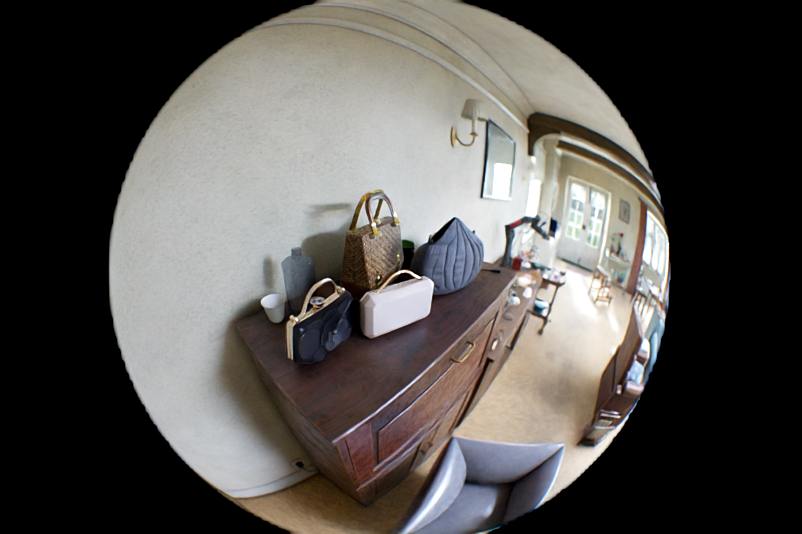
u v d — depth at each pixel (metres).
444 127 1.076
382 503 0.995
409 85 0.812
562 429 1.350
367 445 0.493
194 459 0.417
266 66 0.398
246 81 0.386
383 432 0.537
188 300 0.493
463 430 1.615
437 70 0.886
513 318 1.548
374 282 0.705
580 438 1.119
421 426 0.782
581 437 1.077
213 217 0.500
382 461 0.650
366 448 0.497
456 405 1.107
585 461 0.703
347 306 0.561
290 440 0.949
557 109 1.585
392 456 0.697
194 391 0.525
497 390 1.978
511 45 0.660
